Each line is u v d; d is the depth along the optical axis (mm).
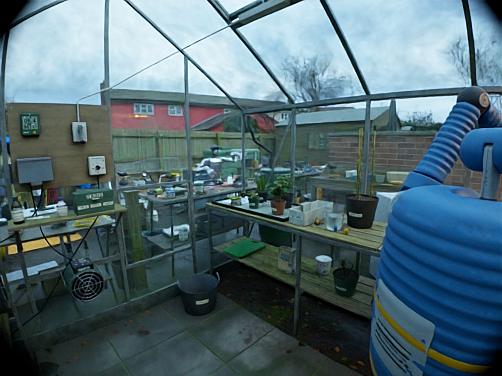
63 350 1497
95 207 1482
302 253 3127
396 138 3304
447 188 641
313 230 1567
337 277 1623
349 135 3751
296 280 1667
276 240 2667
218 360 1527
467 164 622
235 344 1668
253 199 2019
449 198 524
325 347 1627
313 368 1457
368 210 1543
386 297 611
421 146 3104
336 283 1627
